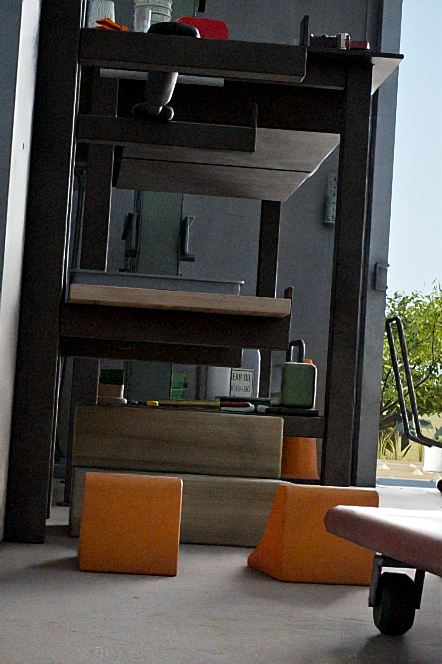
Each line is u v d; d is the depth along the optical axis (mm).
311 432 3136
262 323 2066
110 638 1132
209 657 1065
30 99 1901
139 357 2619
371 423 6217
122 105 3331
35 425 2026
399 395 6068
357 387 6314
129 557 1660
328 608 1439
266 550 1766
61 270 2042
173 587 1547
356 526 1181
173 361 2624
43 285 2038
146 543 1662
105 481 1663
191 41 2080
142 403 3483
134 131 2641
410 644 1207
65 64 2058
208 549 2113
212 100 3349
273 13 6389
